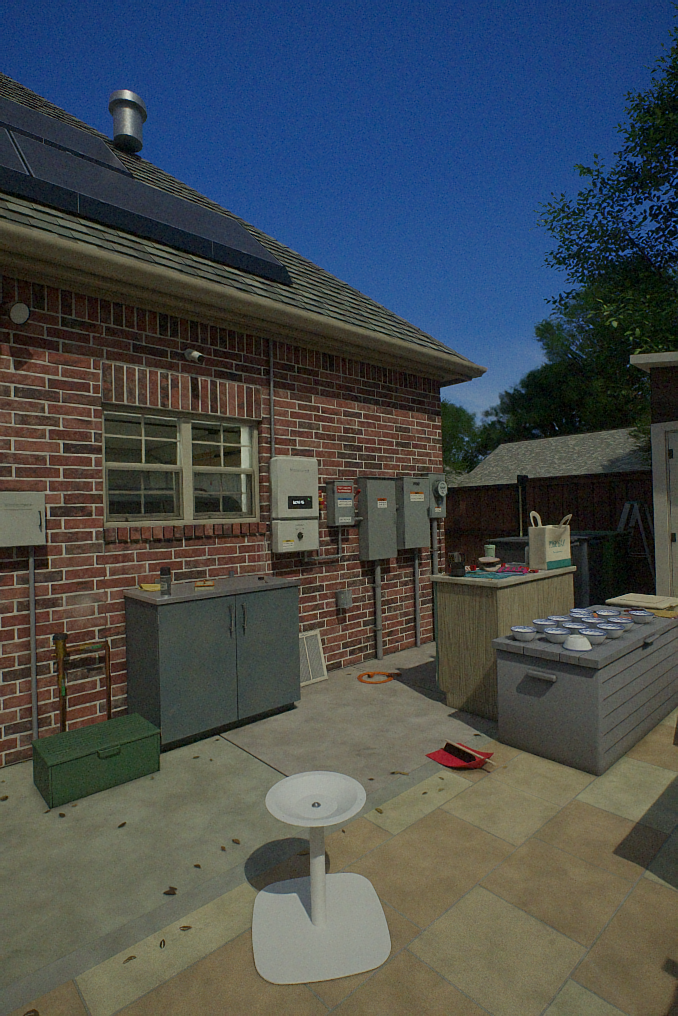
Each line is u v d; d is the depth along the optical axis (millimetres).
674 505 4912
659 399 4985
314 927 1677
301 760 2853
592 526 7608
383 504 4753
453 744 2858
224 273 3821
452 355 5402
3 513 2790
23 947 1624
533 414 39481
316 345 4400
